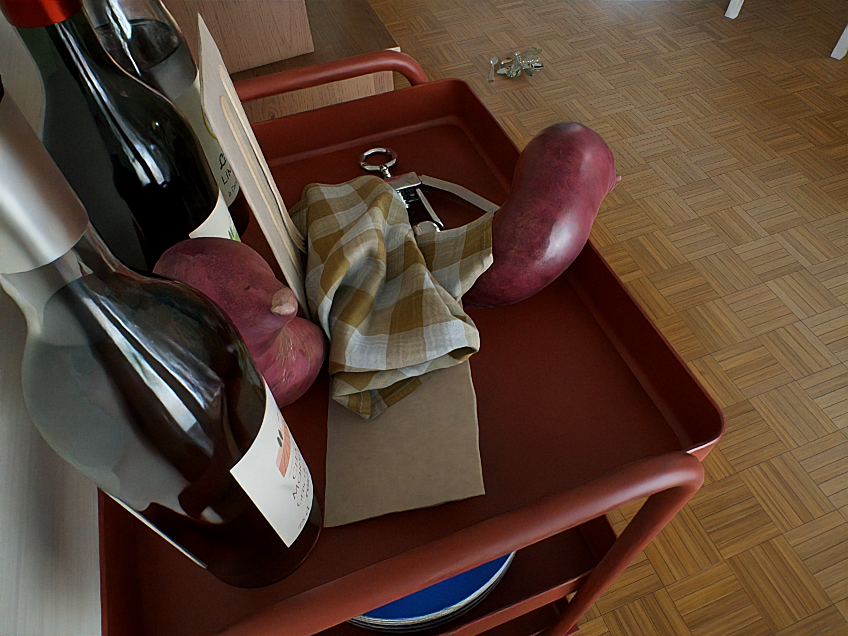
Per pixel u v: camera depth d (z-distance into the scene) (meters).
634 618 0.941
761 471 1.083
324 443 0.383
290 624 0.247
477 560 0.264
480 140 0.567
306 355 0.347
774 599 0.952
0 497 0.303
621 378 0.407
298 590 0.329
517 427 0.386
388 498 0.342
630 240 1.454
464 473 0.332
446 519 0.351
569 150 0.389
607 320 0.432
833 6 2.150
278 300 0.253
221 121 0.310
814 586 0.962
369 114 0.562
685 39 2.037
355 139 0.577
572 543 0.610
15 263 0.147
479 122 0.556
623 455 0.372
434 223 0.457
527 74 1.906
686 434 0.377
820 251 1.413
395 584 0.256
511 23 2.142
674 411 0.384
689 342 1.263
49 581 0.322
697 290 1.350
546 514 0.272
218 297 0.258
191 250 0.264
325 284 0.396
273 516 0.274
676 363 0.366
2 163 0.131
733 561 0.989
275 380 0.316
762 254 1.413
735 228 1.469
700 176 1.593
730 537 1.013
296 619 0.248
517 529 0.268
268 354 0.299
